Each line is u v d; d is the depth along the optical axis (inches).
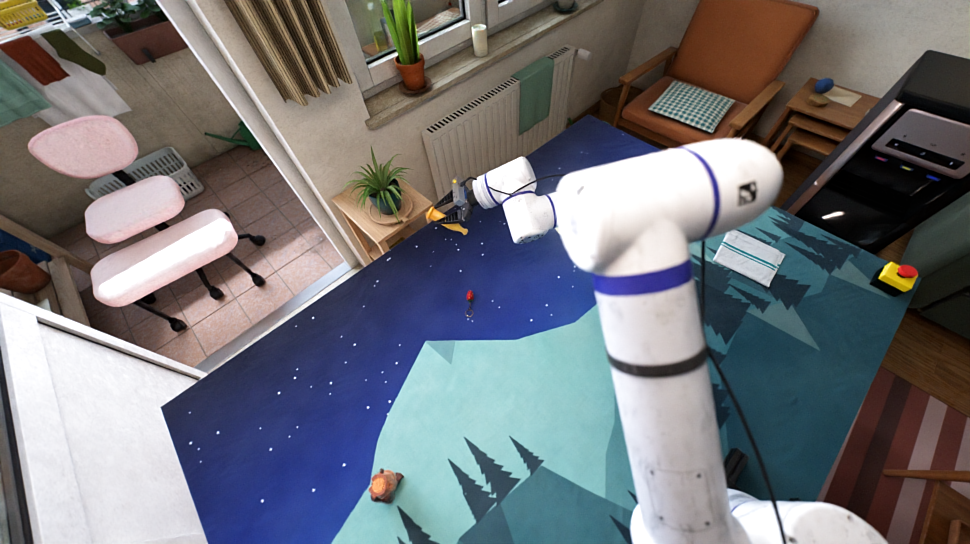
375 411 36.23
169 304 77.59
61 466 31.00
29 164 80.92
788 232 46.71
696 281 43.15
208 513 31.88
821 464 31.84
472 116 67.36
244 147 108.77
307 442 34.86
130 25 76.83
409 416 35.80
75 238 90.13
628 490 31.40
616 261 15.26
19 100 65.76
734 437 33.38
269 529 31.00
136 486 36.58
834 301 40.80
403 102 58.38
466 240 48.47
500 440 34.17
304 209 92.25
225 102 100.70
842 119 70.93
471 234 49.04
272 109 45.68
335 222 66.67
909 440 56.14
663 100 81.52
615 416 34.91
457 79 62.55
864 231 51.47
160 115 92.29
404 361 39.11
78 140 64.50
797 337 38.59
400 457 33.73
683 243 15.08
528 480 32.19
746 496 27.80
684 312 15.23
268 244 85.97
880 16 68.75
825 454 32.26
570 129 61.49
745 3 75.35
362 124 56.14
